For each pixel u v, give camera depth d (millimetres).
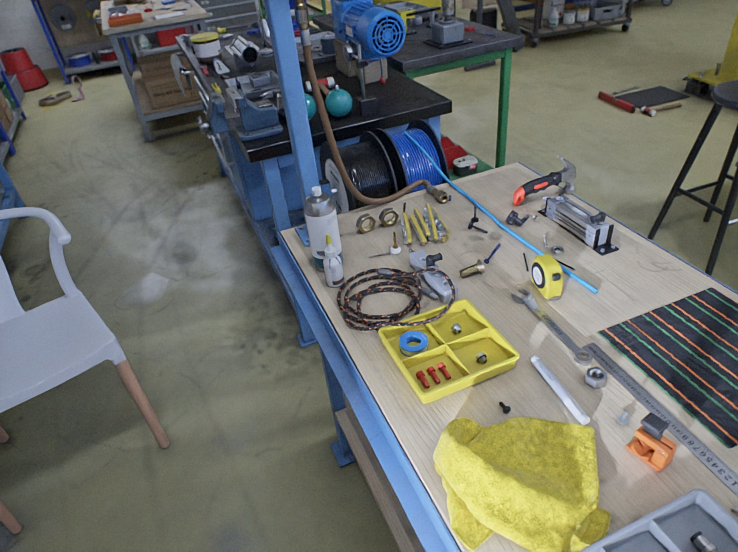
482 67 5118
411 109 1858
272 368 2172
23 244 3181
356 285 1112
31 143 4577
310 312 1123
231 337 2346
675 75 4467
